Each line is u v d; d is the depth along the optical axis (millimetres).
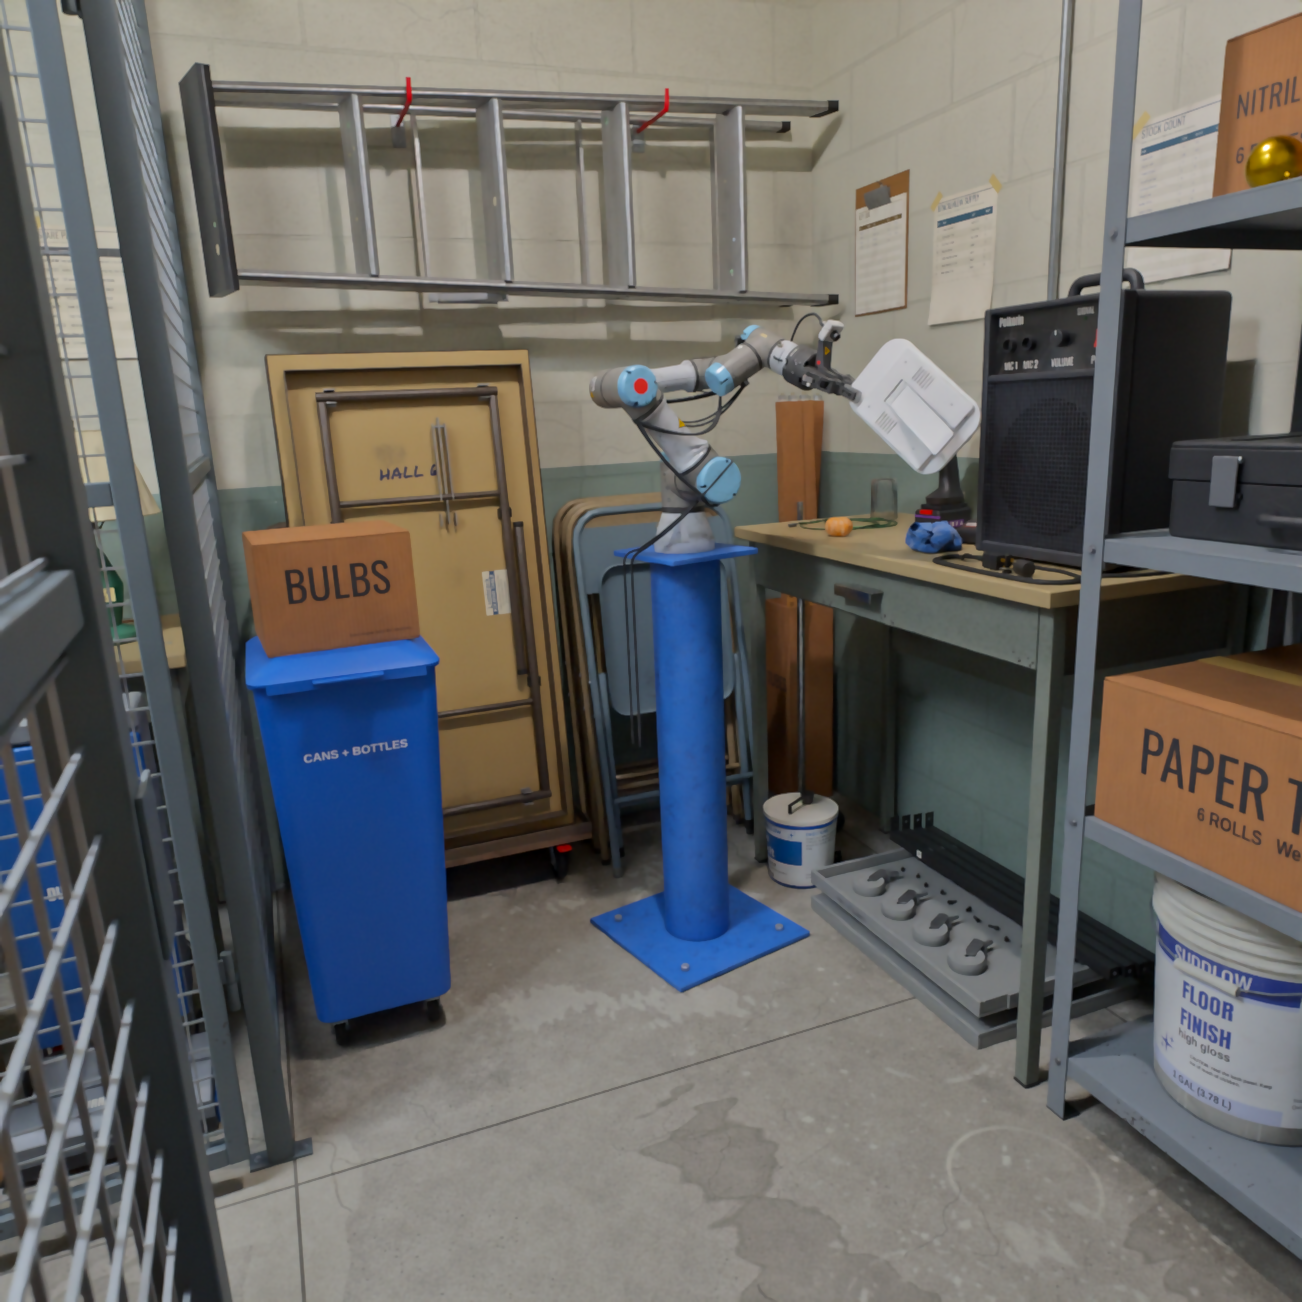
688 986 2065
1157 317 1515
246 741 2432
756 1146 1625
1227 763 1287
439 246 2441
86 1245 385
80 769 516
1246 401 1656
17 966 360
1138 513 1586
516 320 2548
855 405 1769
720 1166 1586
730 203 2521
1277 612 1632
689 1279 1383
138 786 559
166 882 586
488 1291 1378
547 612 2512
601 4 2462
